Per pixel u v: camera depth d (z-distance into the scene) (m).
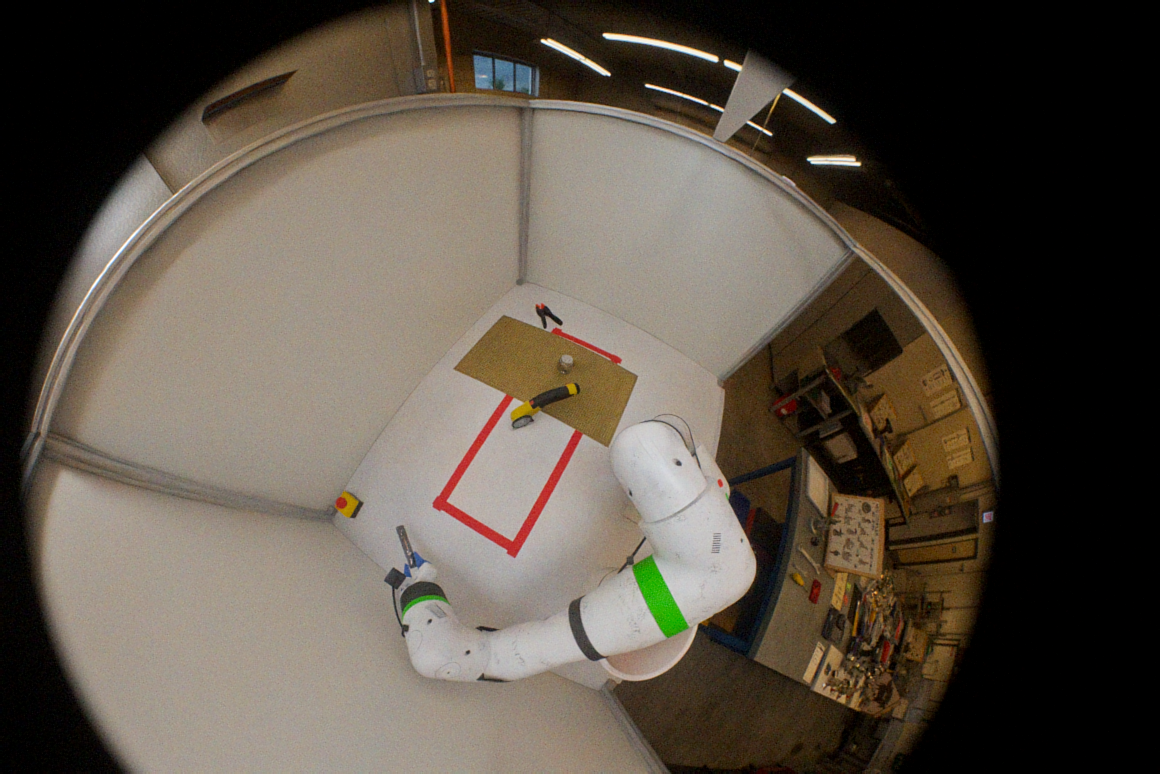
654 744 1.065
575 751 0.281
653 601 0.245
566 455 0.794
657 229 0.518
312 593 0.361
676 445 0.249
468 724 0.277
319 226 0.246
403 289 0.545
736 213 0.302
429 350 0.819
